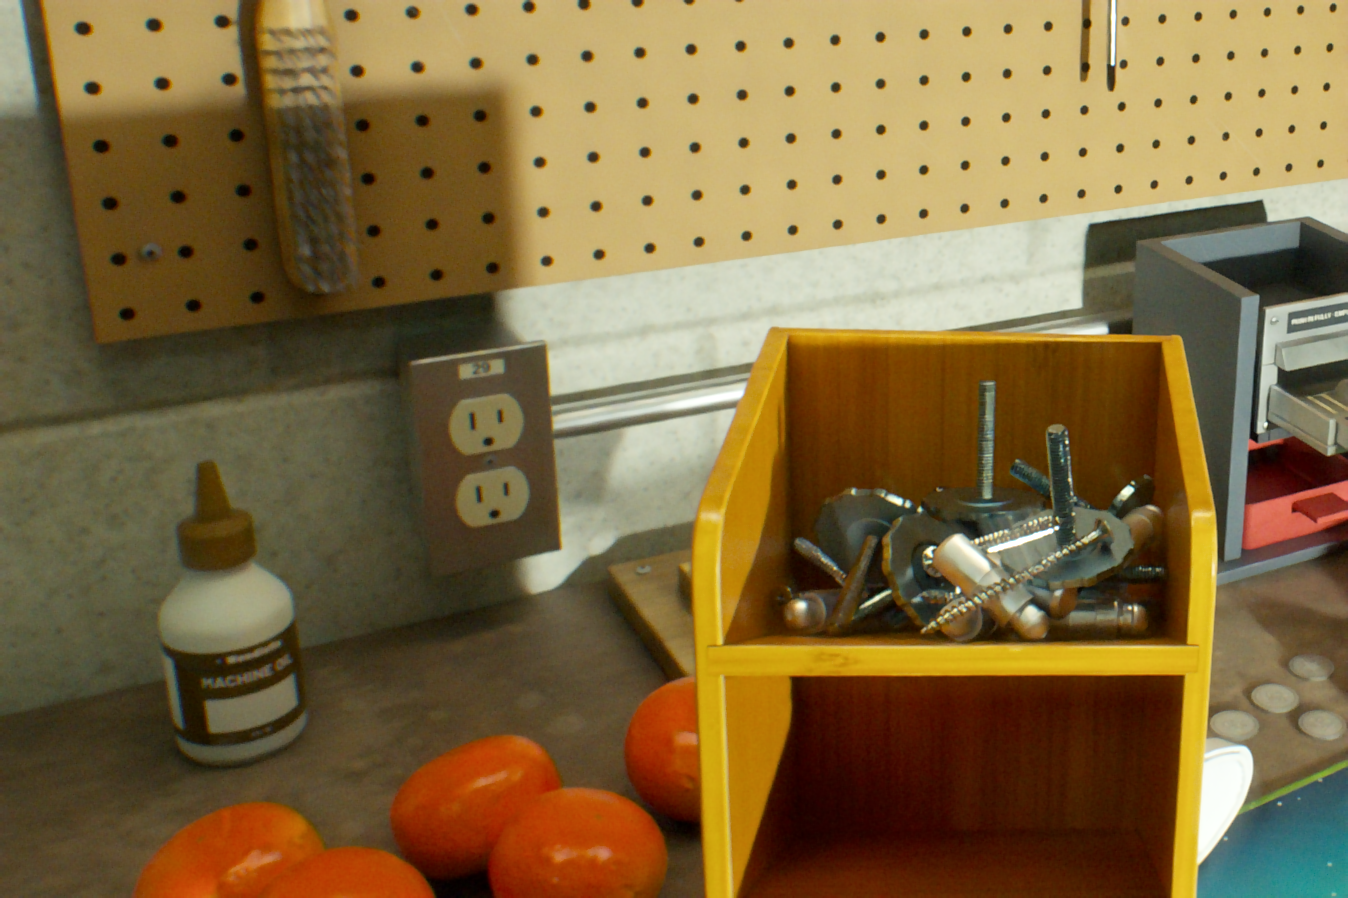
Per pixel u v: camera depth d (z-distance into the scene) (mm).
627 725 864
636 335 963
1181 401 534
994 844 599
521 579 968
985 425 549
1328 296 1023
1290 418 1003
